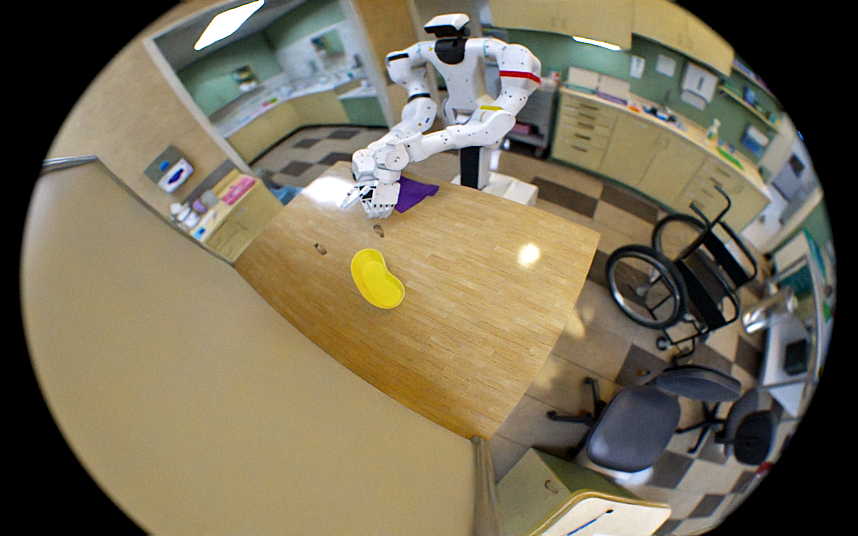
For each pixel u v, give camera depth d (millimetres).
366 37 1219
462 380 600
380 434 329
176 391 124
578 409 1089
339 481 157
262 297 835
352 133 2940
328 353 691
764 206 574
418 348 660
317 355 603
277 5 755
